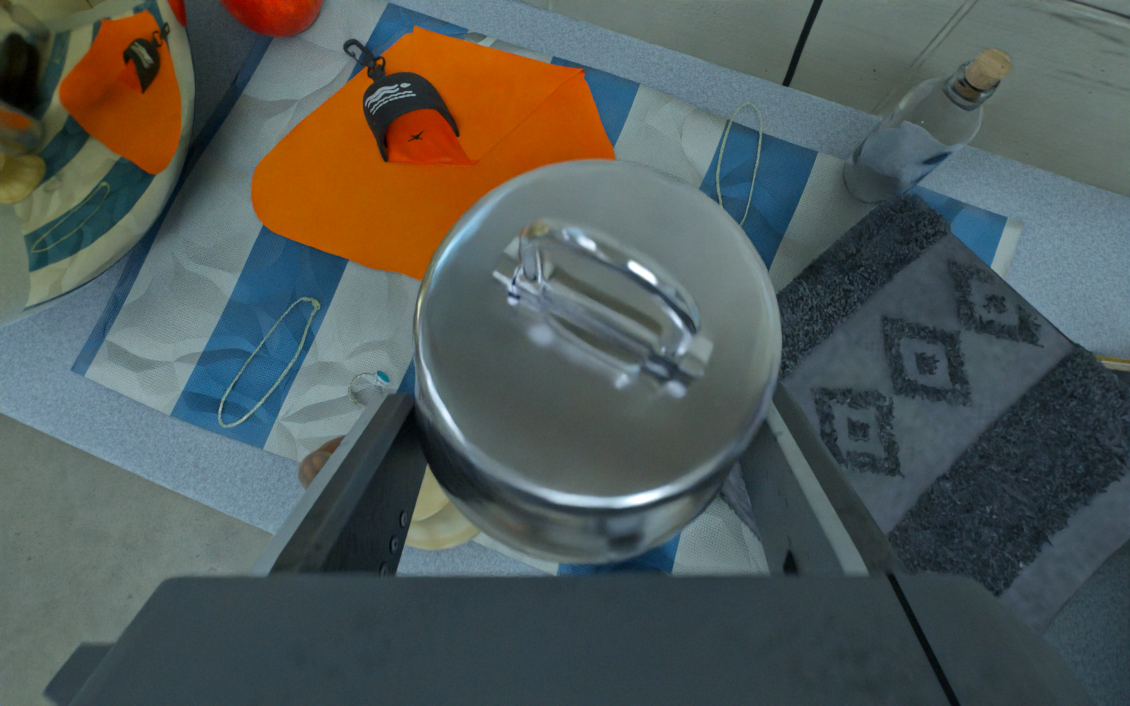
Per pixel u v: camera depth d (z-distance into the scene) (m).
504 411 0.065
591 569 0.306
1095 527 0.251
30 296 0.246
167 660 0.057
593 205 0.070
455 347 0.066
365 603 0.061
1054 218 0.343
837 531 0.079
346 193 0.352
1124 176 0.607
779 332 0.067
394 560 0.111
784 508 0.097
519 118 0.359
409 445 0.122
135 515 1.197
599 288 0.067
